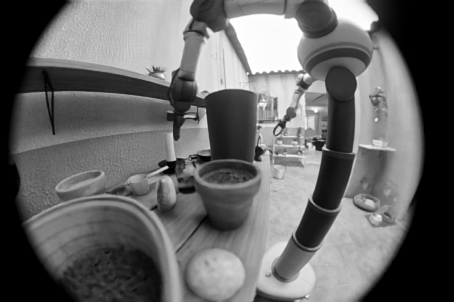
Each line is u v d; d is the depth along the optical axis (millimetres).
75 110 187
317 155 3338
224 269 86
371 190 722
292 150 2886
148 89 354
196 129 845
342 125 186
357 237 402
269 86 2801
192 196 298
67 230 52
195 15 137
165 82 350
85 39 128
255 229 175
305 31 137
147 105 460
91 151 255
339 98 166
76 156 205
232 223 166
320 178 260
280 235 825
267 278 342
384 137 545
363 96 658
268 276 348
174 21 460
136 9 229
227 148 329
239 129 305
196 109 826
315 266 404
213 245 148
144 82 290
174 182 382
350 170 182
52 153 127
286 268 305
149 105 470
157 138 535
